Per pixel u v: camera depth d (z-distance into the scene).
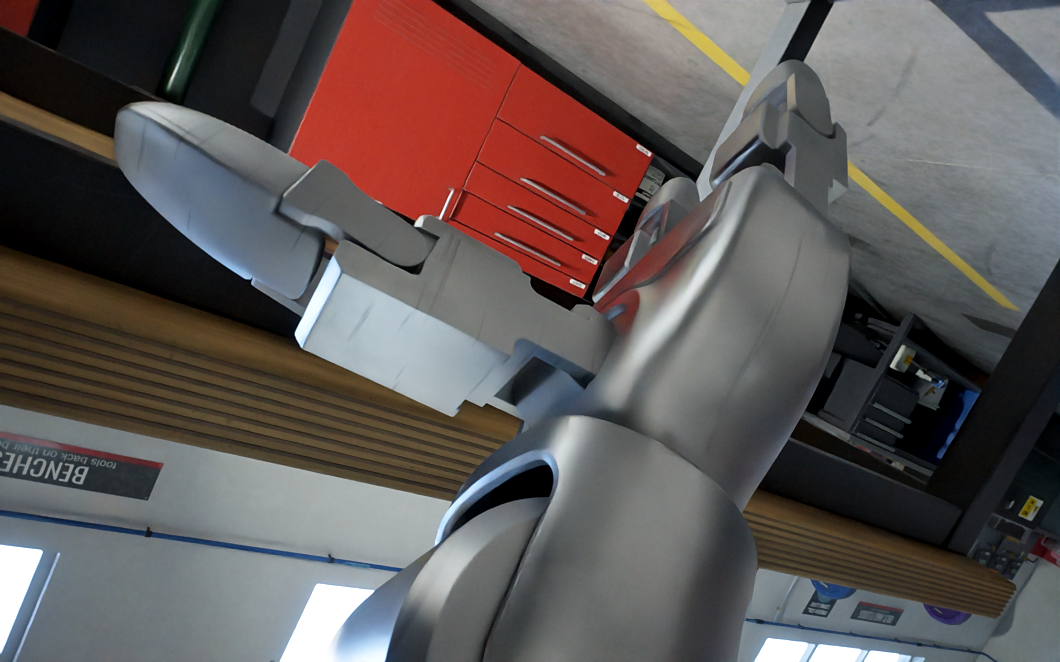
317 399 0.283
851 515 0.593
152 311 0.266
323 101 2.274
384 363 0.130
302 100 2.388
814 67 1.686
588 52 2.376
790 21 1.108
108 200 0.268
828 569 0.512
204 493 3.234
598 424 0.107
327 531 3.605
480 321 0.123
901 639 7.164
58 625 3.134
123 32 2.508
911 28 1.335
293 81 2.695
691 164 3.115
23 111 0.625
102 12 2.462
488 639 0.082
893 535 0.620
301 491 3.459
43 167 0.255
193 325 0.273
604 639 0.083
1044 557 8.082
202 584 3.387
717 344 0.122
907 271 3.274
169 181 0.120
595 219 2.911
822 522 0.512
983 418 0.699
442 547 0.090
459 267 0.128
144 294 0.281
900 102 1.652
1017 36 1.207
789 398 0.125
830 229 0.148
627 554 0.091
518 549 0.092
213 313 0.301
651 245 0.221
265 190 0.115
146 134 0.116
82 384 0.242
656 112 2.687
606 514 0.095
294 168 0.122
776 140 0.174
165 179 0.120
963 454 0.704
